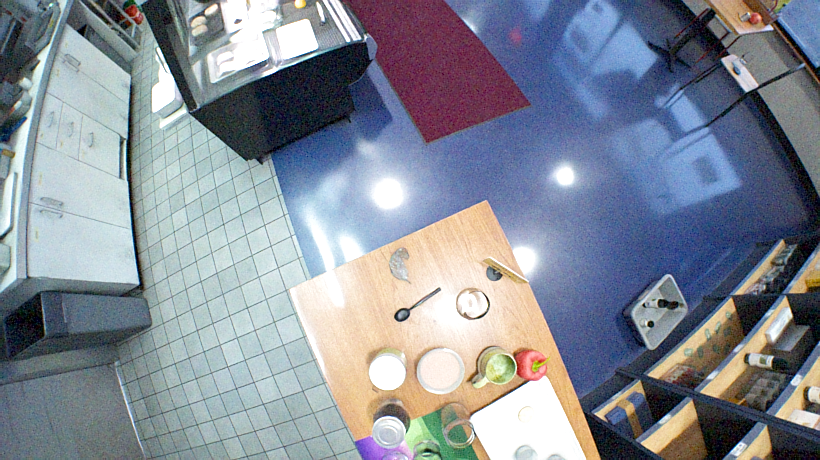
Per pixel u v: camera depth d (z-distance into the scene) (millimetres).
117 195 1561
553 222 1663
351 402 664
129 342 1550
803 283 938
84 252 1174
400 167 1755
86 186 1298
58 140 1132
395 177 1742
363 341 696
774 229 1599
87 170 1329
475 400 658
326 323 707
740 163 1735
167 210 1748
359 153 1782
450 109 1830
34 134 964
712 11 1398
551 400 640
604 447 1133
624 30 2040
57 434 911
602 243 1627
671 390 998
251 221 1709
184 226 1718
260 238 1684
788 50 1381
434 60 1927
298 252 1661
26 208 867
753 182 1695
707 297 1480
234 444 1415
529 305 703
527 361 611
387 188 1728
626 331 1506
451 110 1828
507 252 733
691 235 1617
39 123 1009
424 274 727
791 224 1601
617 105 1844
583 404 1365
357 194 1725
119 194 1583
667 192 1689
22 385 849
